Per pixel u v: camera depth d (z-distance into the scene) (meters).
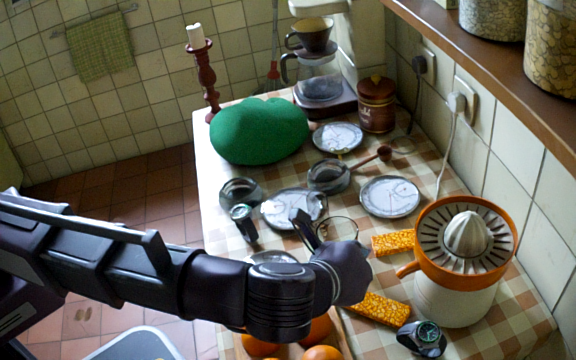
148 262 0.479
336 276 0.511
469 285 0.579
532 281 0.715
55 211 0.541
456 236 0.607
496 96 0.386
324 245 0.572
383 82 1.059
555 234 0.621
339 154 1.030
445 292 0.627
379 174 0.993
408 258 0.806
